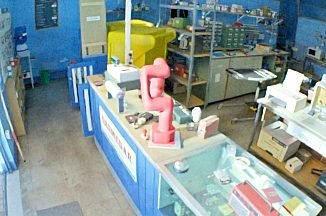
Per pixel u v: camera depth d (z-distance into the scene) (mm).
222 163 1528
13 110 2731
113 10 5100
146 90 1322
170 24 3815
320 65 5127
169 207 1474
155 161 1285
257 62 4263
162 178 1340
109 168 2487
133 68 2192
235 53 3937
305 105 2339
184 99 3973
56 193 2083
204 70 3896
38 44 4539
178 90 4147
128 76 2116
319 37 5335
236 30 3957
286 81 2426
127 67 2277
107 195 2148
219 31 3971
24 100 3966
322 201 1767
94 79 2422
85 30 3192
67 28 4740
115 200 2098
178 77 3827
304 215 963
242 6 4145
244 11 4223
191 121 1704
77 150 2766
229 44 4005
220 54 3868
